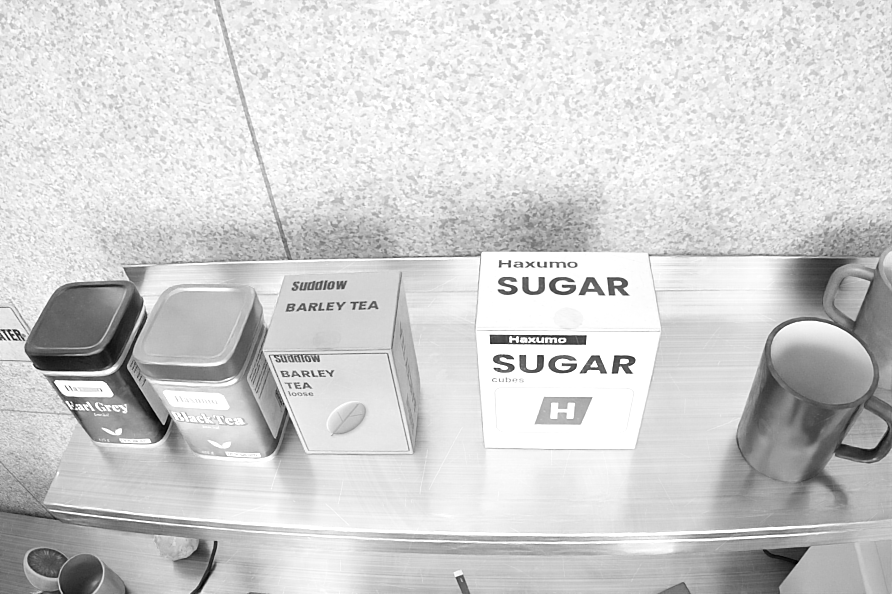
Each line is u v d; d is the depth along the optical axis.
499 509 0.472
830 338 0.448
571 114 0.494
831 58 0.439
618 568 0.952
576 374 0.439
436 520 0.470
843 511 0.441
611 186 0.538
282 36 0.462
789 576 0.850
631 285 0.431
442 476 0.494
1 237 0.616
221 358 0.433
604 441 0.491
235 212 0.580
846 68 0.442
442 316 0.606
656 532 0.449
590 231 0.572
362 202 0.566
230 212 0.581
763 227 0.554
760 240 0.564
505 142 0.516
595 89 0.478
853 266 0.498
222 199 0.571
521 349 0.426
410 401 0.498
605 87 0.476
